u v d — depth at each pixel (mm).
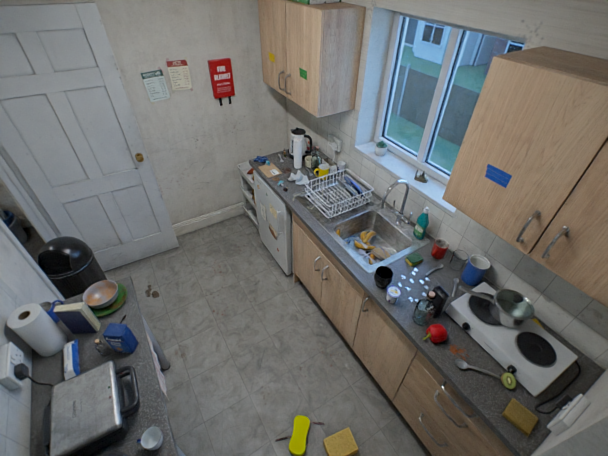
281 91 2420
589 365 1400
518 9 1229
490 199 1253
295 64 2128
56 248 2086
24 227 3289
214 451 1888
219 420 2011
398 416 2050
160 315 2563
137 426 1187
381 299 1637
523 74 1013
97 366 1249
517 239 1169
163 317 2550
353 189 2203
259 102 2917
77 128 2149
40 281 1780
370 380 2216
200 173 3005
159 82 2391
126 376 1322
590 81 885
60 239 2142
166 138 2656
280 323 2533
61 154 2201
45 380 1303
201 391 2138
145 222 2820
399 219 2050
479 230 1697
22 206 2288
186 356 2315
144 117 2477
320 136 2731
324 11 1740
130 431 1174
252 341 2413
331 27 1811
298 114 2945
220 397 2112
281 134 3243
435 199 1895
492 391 1309
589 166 963
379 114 2295
